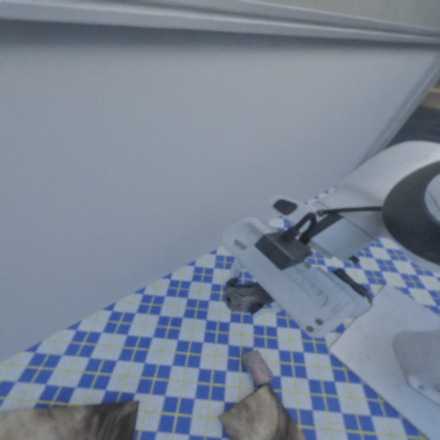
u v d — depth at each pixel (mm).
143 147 322
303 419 450
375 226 253
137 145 314
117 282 533
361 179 259
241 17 254
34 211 293
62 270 398
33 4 158
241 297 314
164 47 250
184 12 219
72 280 432
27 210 287
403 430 449
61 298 451
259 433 411
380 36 421
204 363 509
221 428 432
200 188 468
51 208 304
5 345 450
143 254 515
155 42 241
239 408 434
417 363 494
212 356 520
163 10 208
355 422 453
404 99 823
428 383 489
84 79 228
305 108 491
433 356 469
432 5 637
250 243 332
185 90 299
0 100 203
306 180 806
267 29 276
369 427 449
